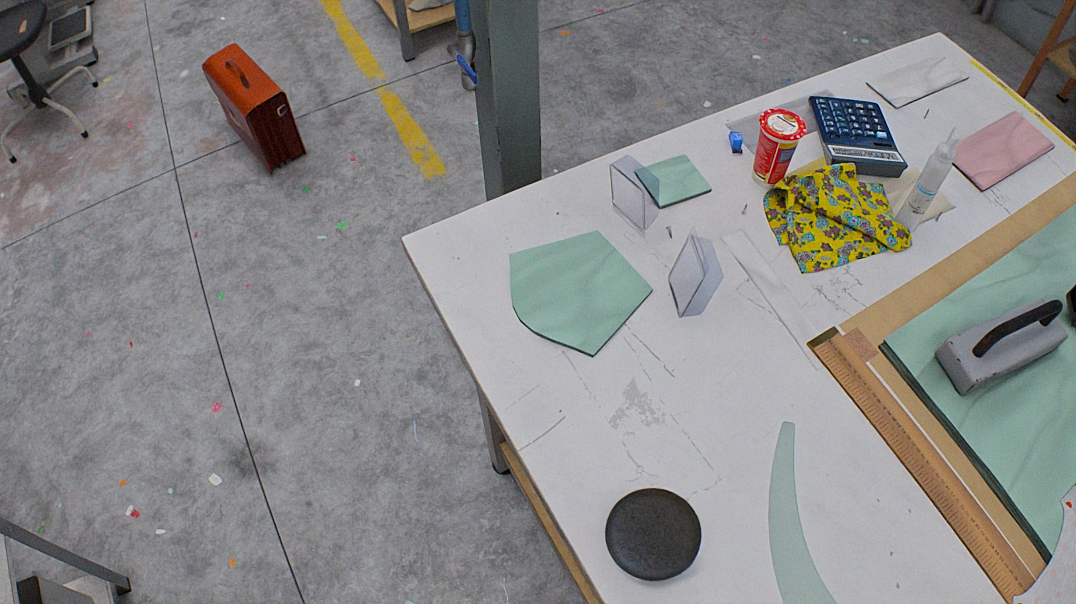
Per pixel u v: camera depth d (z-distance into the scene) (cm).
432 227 99.1
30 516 158.4
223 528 158.1
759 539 71.8
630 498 73.4
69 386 181.9
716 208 99.5
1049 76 253.5
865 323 87.1
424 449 169.8
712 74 250.3
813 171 100.3
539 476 77.4
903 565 68.5
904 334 83.5
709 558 71.0
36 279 205.8
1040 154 104.6
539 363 85.9
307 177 225.9
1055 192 100.1
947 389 78.7
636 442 79.3
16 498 161.2
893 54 121.6
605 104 241.2
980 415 76.3
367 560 153.7
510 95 102.9
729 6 277.8
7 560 104.4
